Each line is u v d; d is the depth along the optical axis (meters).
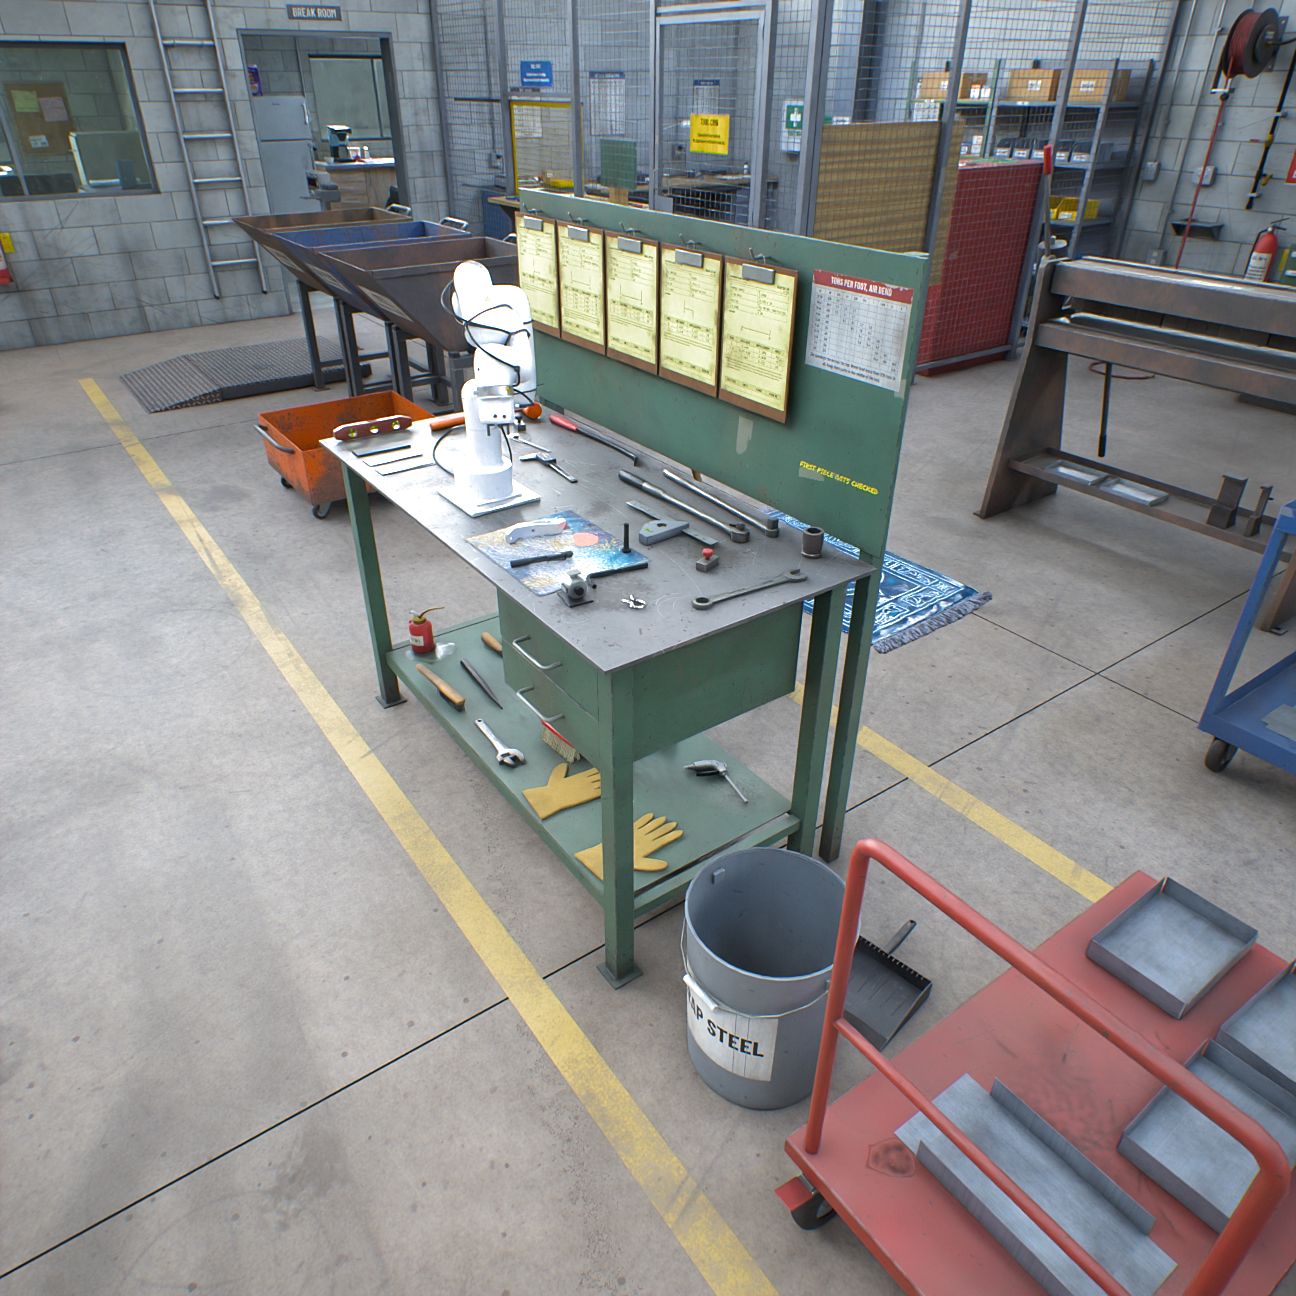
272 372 6.283
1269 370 3.391
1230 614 3.658
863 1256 1.669
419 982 2.171
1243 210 6.386
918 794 2.741
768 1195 1.760
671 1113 1.898
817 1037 1.813
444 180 8.474
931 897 1.147
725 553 2.062
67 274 7.149
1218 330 3.633
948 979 2.180
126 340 7.403
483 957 2.232
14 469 4.986
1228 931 2.014
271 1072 1.975
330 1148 1.836
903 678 3.268
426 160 8.310
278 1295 1.615
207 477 4.890
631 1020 2.085
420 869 2.479
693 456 2.422
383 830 2.608
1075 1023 1.826
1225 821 2.643
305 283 5.833
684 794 2.436
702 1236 1.697
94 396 6.114
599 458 2.572
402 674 2.940
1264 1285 1.431
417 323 4.300
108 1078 1.963
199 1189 1.768
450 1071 1.978
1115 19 6.032
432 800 2.716
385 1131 1.865
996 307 6.650
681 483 2.388
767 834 2.313
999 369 6.701
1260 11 5.979
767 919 2.057
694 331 2.227
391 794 2.737
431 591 3.814
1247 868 2.486
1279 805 2.701
